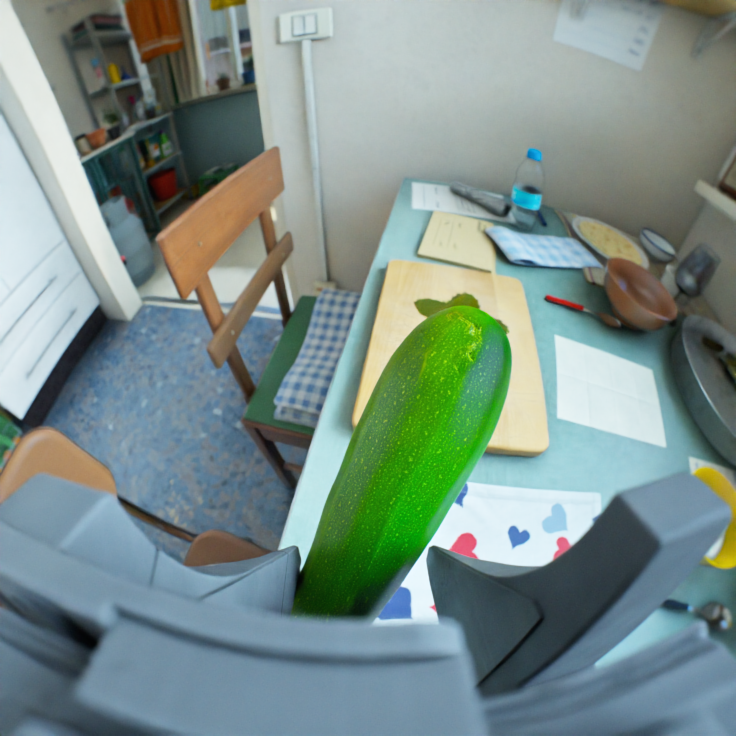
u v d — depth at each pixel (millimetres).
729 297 416
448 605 90
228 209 455
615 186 556
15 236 774
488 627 58
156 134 1894
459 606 79
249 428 677
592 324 396
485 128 571
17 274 833
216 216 431
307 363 704
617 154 491
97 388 1247
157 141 1943
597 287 451
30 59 480
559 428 303
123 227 1406
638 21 261
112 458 1038
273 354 759
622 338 381
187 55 1415
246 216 514
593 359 357
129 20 969
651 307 392
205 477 1023
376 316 378
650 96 354
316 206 837
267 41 465
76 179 889
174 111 2009
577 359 357
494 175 662
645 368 346
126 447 1073
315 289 1056
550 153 565
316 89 569
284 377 719
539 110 490
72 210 933
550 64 395
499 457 289
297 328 807
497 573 65
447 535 247
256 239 1917
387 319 375
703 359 350
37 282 953
